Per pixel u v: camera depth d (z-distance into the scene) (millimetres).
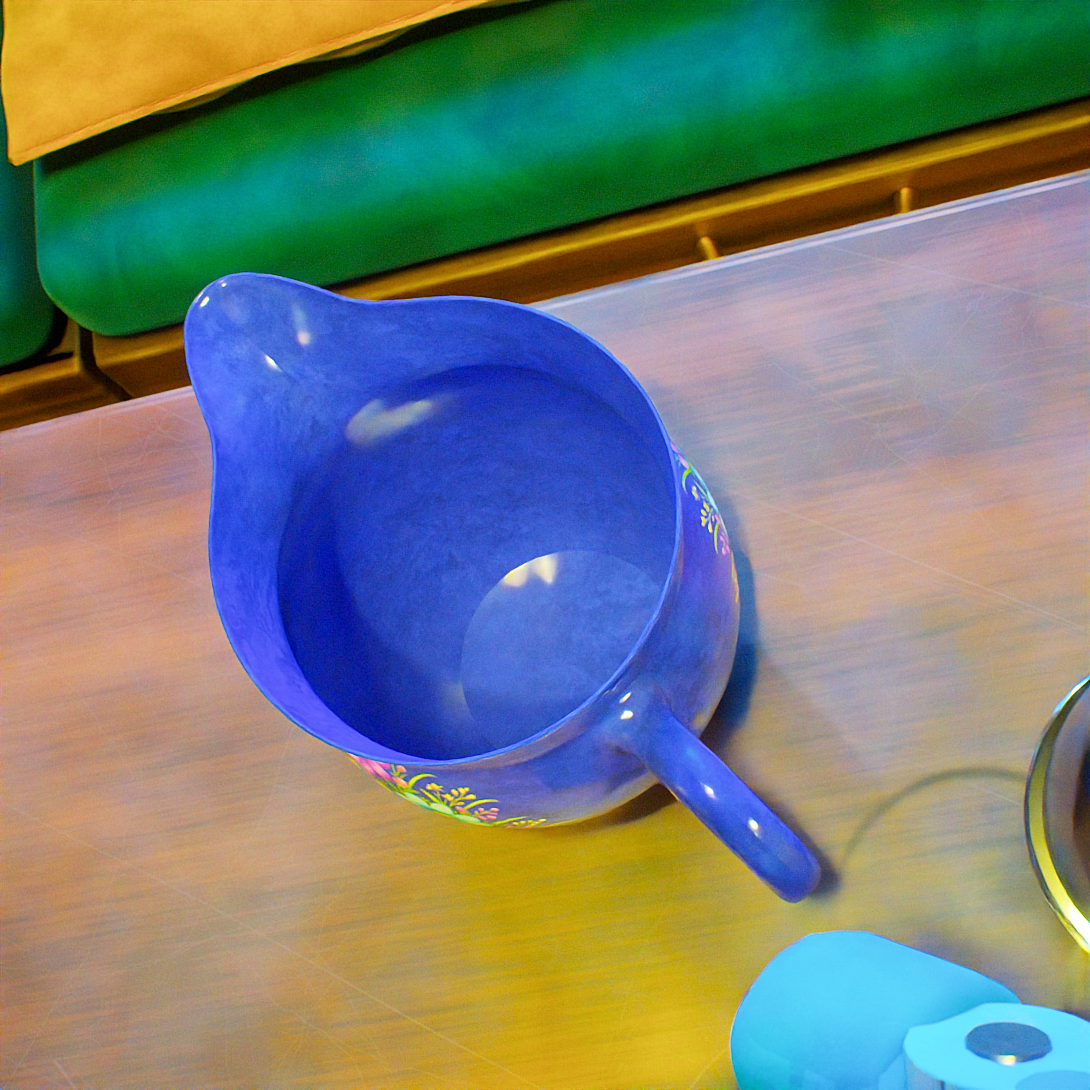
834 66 799
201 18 810
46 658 469
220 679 454
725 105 810
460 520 426
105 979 435
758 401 441
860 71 798
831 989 142
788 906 399
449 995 412
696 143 820
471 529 430
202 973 430
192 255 863
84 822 451
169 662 460
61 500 485
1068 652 402
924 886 393
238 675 453
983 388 428
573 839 417
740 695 418
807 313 446
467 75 844
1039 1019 134
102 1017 432
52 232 879
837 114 811
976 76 797
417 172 837
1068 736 355
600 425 393
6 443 495
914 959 143
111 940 438
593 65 828
